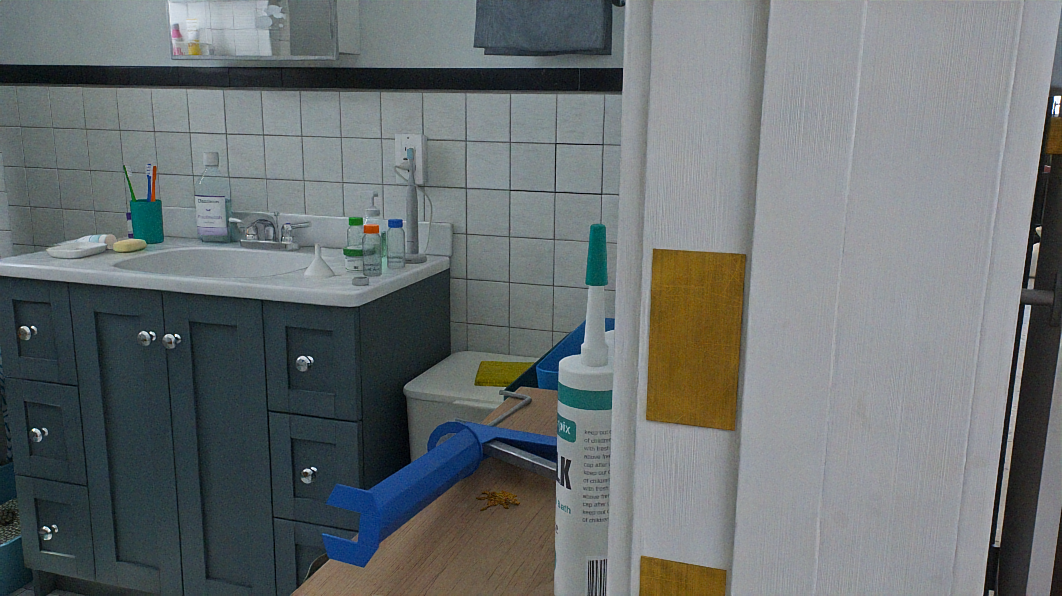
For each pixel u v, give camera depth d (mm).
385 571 748
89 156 2407
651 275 344
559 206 2022
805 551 334
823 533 343
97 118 2374
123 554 2032
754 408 329
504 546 792
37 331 1966
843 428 332
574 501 603
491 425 1023
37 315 1970
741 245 331
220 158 2280
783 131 307
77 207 2454
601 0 1811
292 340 1776
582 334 1581
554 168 2008
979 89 297
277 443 1828
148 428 1937
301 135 2195
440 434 924
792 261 314
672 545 363
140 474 1969
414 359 1984
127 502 1997
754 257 318
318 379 1775
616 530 383
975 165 301
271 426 1824
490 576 742
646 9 336
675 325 343
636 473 362
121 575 2035
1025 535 1122
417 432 1868
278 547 1880
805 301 316
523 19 1874
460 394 1821
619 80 1921
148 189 2261
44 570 2108
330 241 2204
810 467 327
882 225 314
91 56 2348
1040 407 1121
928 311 315
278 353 1783
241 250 2177
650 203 338
